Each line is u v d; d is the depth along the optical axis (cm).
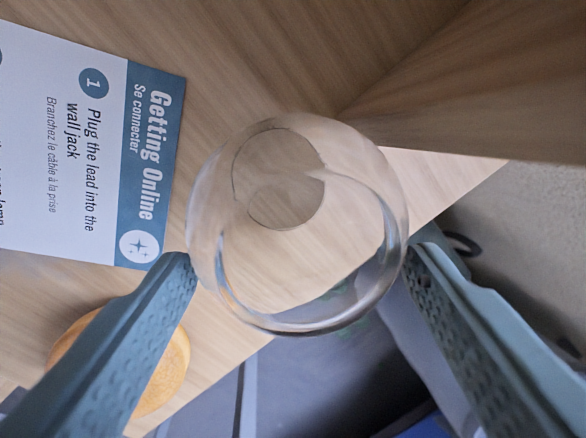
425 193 19.2
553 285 57.0
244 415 41.6
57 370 5.6
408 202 19.3
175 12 13.6
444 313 7.1
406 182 18.7
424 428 93.5
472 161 18.8
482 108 5.3
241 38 14.3
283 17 14.3
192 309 20.1
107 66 13.9
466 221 71.8
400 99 9.0
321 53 15.1
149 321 7.3
